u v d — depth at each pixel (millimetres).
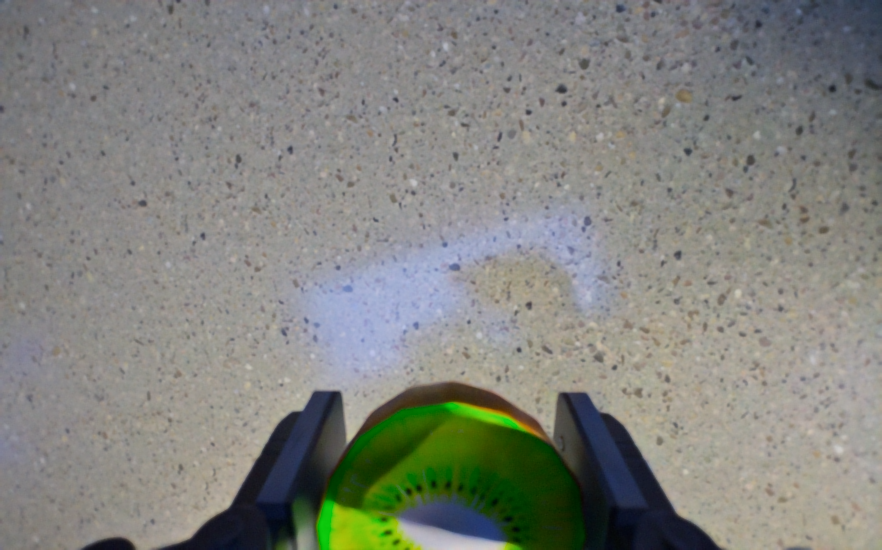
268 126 247
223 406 282
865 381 209
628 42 206
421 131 231
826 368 212
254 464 89
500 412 84
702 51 201
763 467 224
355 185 242
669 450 232
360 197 243
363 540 86
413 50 225
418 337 249
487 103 223
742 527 231
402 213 240
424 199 236
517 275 233
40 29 265
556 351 235
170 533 307
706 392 224
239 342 272
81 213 280
